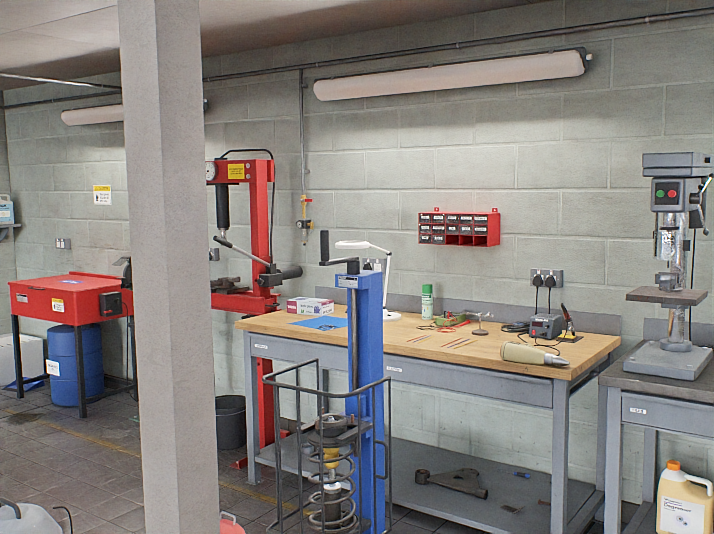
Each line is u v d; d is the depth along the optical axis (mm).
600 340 3140
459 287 3683
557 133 3295
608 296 3237
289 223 4321
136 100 1413
